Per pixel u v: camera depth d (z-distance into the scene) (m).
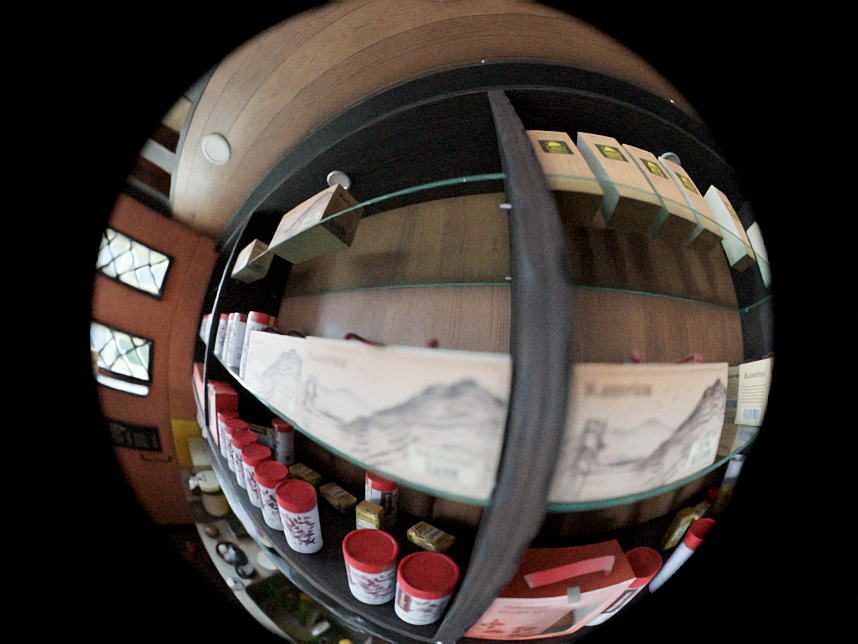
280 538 0.157
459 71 0.166
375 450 0.139
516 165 0.125
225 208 0.565
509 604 0.051
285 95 0.180
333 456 0.470
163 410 0.415
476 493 0.107
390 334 0.483
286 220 0.329
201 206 0.464
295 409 0.186
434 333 0.443
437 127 0.293
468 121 0.268
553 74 0.113
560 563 0.085
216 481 0.448
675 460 0.051
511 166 0.127
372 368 0.156
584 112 0.155
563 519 0.242
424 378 0.139
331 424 0.160
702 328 0.184
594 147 0.140
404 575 0.106
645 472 0.064
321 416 0.166
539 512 0.072
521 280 0.111
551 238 0.104
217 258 0.847
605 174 0.136
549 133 0.174
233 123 0.172
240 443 0.262
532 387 0.093
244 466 0.225
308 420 0.172
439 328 0.442
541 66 0.105
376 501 0.302
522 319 0.103
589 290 0.340
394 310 0.494
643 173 0.115
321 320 0.590
